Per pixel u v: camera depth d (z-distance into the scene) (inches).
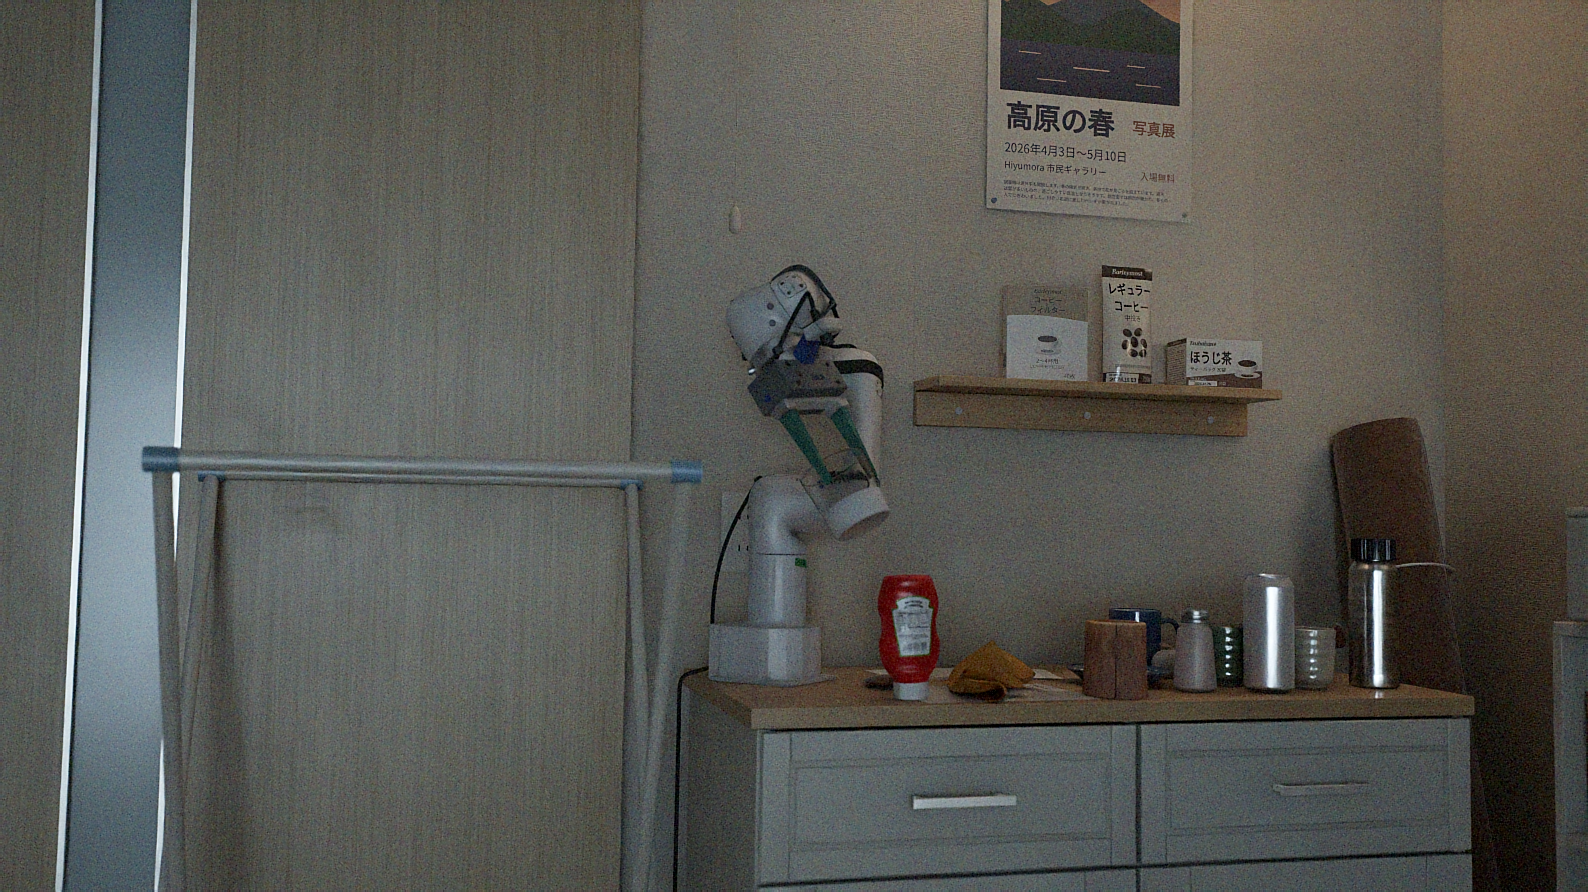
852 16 89.54
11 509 74.47
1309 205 97.23
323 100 79.39
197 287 77.26
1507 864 92.40
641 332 85.17
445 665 79.56
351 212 79.47
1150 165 94.17
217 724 76.45
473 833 79.51
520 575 80.83
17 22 75.68
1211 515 94.21
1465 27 98.41
